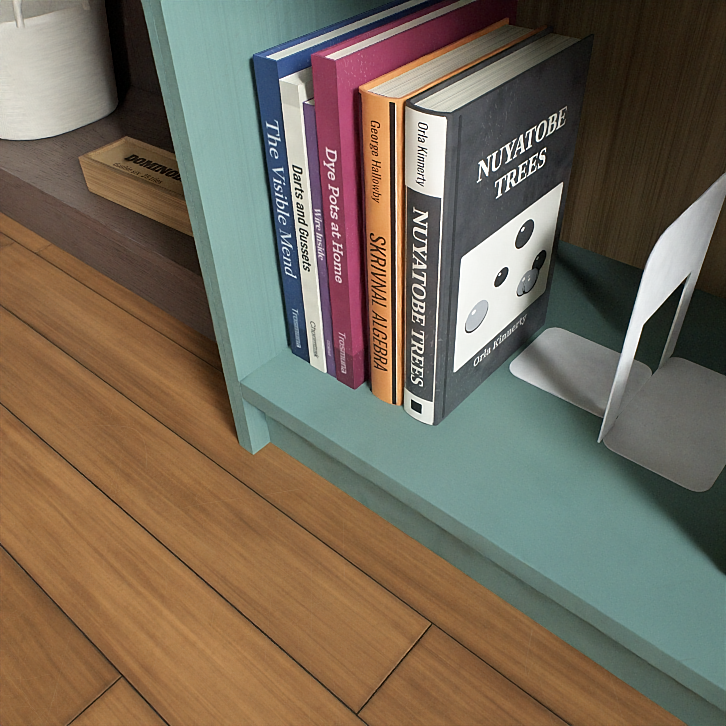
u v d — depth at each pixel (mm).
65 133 955
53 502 603
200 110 438
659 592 424
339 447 521
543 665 484
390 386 537
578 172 664
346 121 424
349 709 468
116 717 469
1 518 592
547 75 435
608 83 602
